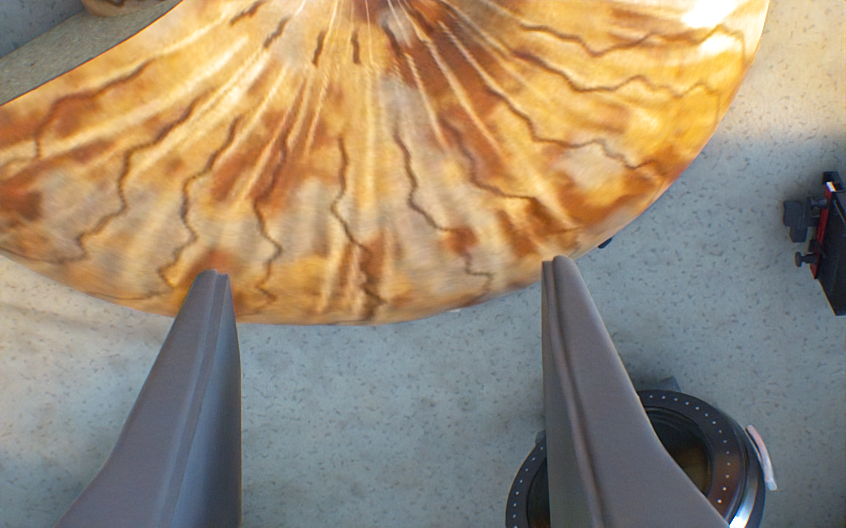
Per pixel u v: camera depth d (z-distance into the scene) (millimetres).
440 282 273
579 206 265
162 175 251
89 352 293
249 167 251
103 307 287
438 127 249
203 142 247
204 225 258
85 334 291
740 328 304
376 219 260
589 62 244
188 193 254
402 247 264
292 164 251
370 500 321
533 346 302
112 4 242
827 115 277
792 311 302
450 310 292
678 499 125
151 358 295
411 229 262
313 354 298
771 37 267
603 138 255
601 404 135
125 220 258
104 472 130
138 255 264
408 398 306
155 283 270
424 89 246
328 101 246
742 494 271
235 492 153
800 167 283
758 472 276
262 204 256
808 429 321
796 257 285
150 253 263
